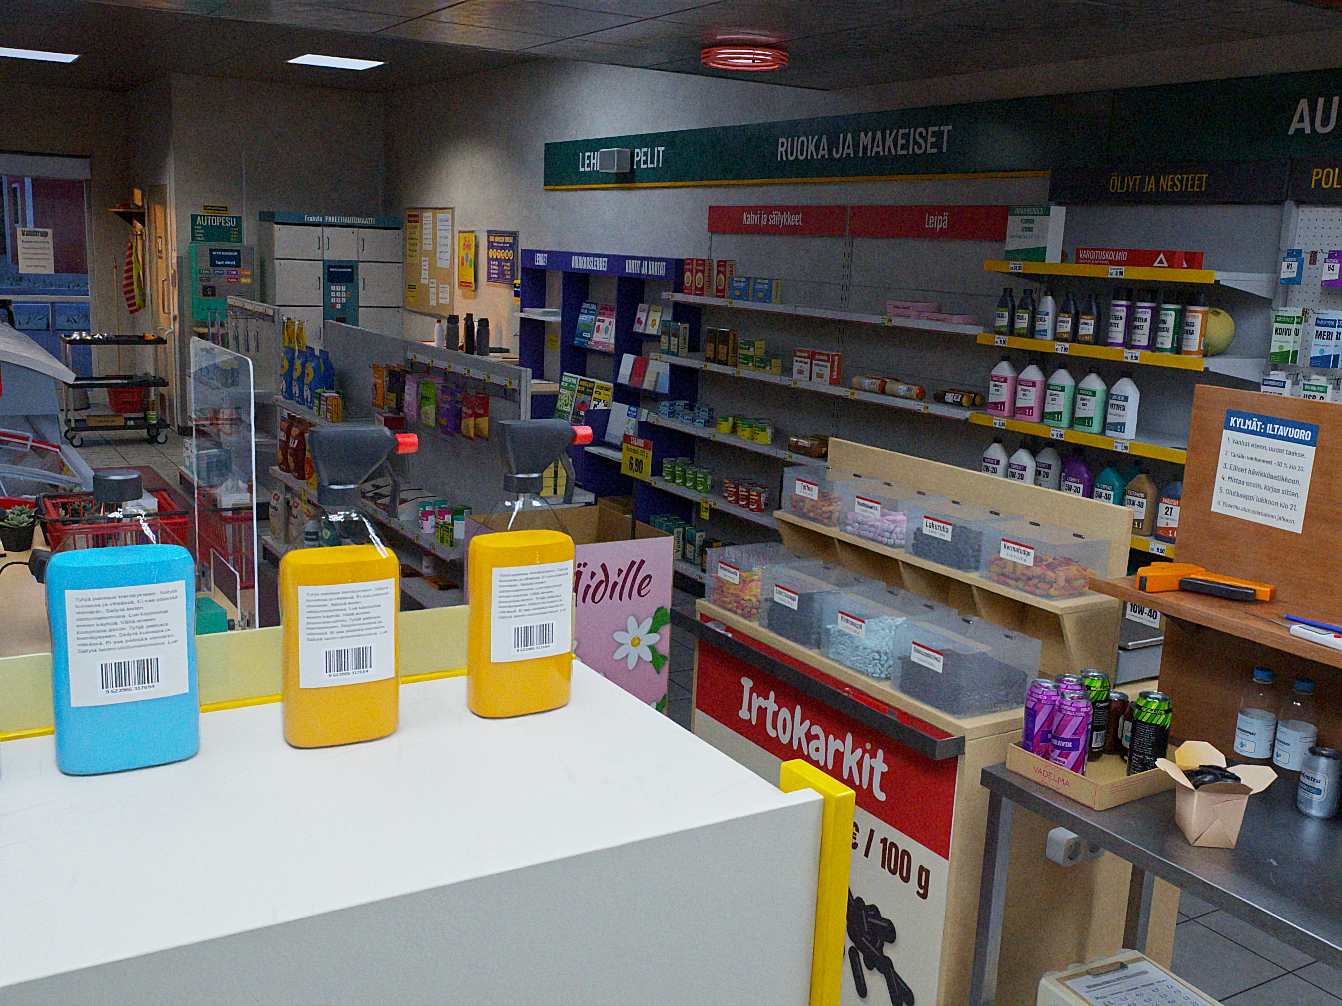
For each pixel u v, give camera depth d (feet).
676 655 18.788
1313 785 7.384
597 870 2.822
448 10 14.314
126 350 41.679
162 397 38.328
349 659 3.377
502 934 2.727
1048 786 7.689
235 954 2.428
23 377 12.645
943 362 18.148
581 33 15.521
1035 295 16.607
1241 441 8.045
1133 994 8.047
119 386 33.664
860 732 9.109
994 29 14.018
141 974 2.343
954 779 8.317
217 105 34.879
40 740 3.379
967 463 17.877
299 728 3.374
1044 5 12.565
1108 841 7.149
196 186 35.001
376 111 37.089
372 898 2.559
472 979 2.710
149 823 2.942
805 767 3.252
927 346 18.403
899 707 8.707
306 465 20.963
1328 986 10.847
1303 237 13.450
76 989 2.287
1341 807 7.600
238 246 35.255
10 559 10.897
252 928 2.437
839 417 20.191
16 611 9.481
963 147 17.593
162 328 35.156
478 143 31.634
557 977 2.822
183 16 24.689
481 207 31.738
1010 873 8.661
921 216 18.254
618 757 3.432
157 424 34.328
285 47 28.386
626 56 17.304
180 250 35.105
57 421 37.646
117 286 41.176
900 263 18.771
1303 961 11.222
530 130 29.118
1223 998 10.602
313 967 2.516
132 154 39.852
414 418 17.601
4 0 23.731
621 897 2.870
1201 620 7.458
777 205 21.134
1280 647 7.042
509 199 30.319
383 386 18.733
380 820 3.006
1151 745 7.650
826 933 3.168
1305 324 13.495
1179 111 14.670
